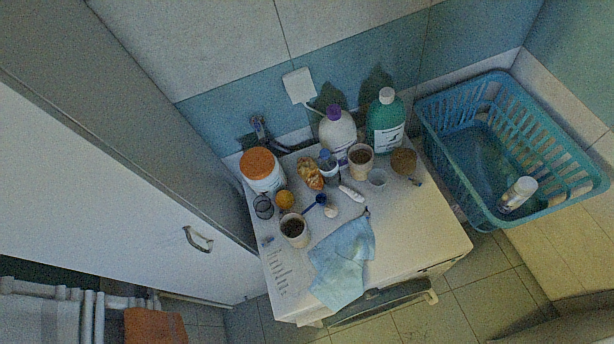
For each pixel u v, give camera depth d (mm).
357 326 1580
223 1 663
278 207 1037
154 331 973
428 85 1120
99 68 551
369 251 911
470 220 1114
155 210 658
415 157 960
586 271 1185
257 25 732
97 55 560
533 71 1086
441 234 901
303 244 931
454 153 1269
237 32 731
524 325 1455
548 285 1448
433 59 1014
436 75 1086
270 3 698
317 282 901
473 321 1499
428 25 889
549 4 938
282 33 769
